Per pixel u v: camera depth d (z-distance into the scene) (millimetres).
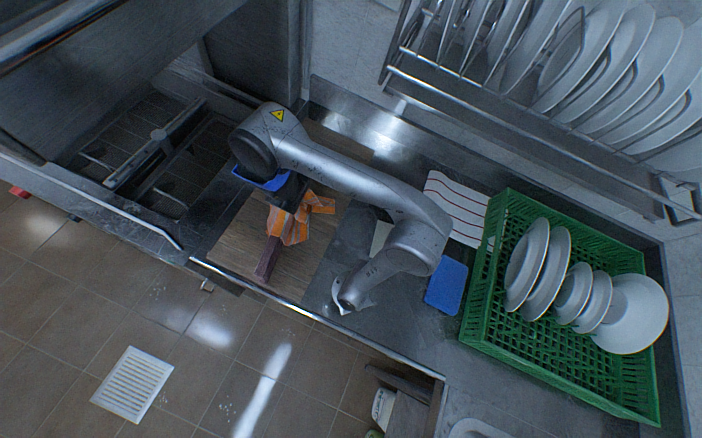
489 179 956
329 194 843
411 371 1518
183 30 394
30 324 1280
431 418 671
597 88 427
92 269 1418
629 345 667
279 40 737
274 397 1349
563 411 720
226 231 736
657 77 385
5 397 1166
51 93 282
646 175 576
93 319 1334
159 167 881
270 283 704
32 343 1254
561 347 791
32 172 702
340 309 708
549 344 779
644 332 645
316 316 688
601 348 808
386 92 525
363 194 282
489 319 768
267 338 1447
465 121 534
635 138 481
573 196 900
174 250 693
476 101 565
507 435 671
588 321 707
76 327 1309
